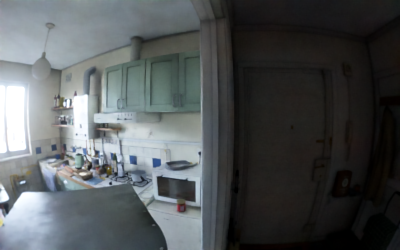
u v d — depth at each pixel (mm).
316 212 1357
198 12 570
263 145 1513
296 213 1428
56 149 2305
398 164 582
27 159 1665
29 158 1709
